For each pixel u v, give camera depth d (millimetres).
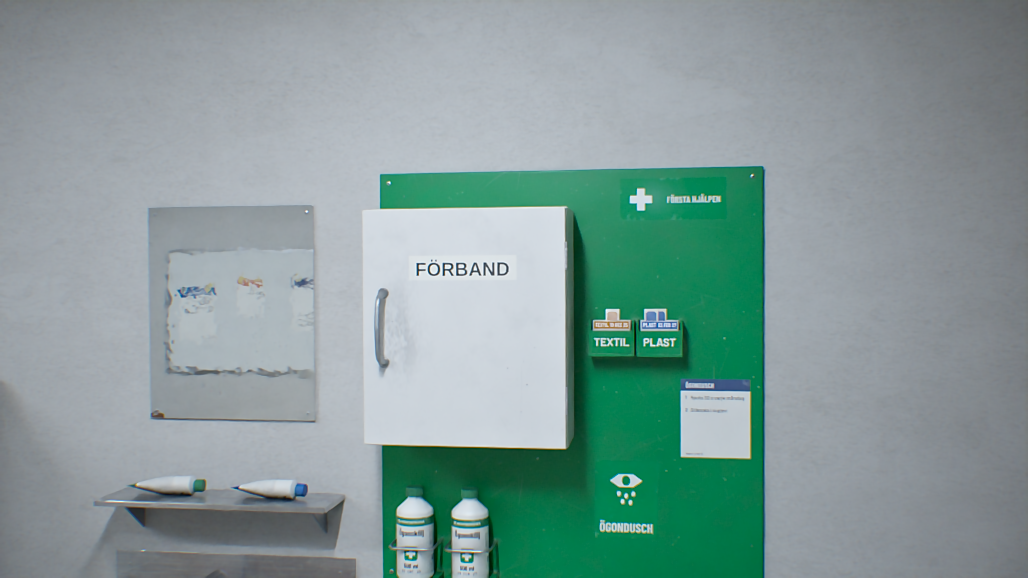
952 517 1802
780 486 1848
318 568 1984
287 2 1977
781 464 1847
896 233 1807
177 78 2016
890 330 1812
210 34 2003
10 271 2082
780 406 1845
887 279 1811
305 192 1979
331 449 1981
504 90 1913
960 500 1799
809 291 1833
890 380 1814
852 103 1814
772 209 1840
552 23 1896
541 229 1746
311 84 1972
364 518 1973
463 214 1767
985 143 1780
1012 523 1786
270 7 1982
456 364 1774
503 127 1915
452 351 1775
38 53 2062
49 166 2064
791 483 1844
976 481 1794
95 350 2056
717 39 1849
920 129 1797
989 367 1787
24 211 2074
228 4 1996
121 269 2043
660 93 1867
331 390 1979
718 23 1848
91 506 2064
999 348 1784
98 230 2049
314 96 1972
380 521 1968
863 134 1812
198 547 2029
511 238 1754
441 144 1934
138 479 2047
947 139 1790
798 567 1846
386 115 1950
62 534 2076
